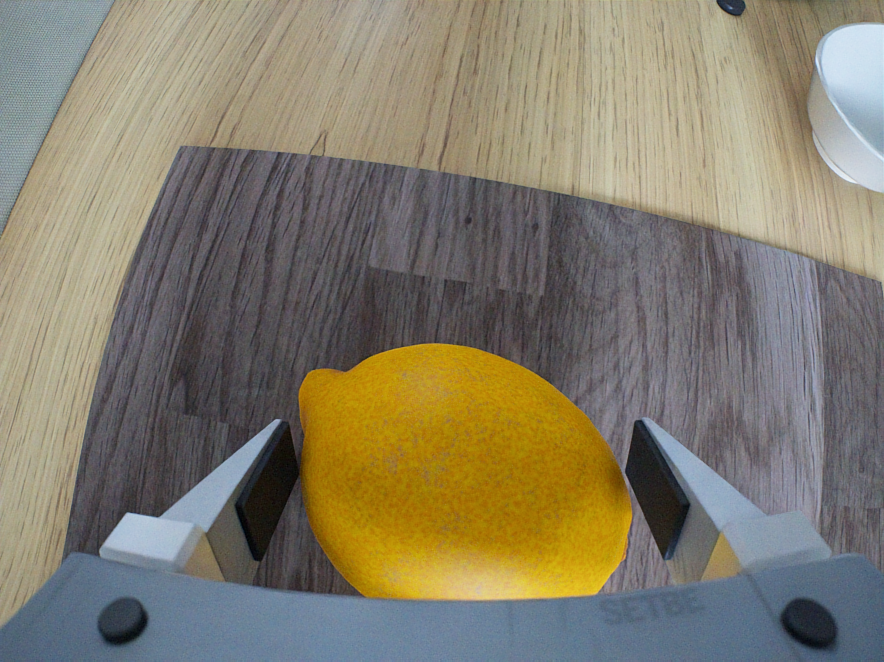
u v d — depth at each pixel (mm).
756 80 230
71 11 223
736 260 193
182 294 177
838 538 162
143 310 174
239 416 166
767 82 231
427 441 99
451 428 101
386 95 209
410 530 94
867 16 259
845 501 167
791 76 235
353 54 215
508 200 194
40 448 158
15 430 159
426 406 104
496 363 121
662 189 203
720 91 224
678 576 87
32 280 177
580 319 182
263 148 198
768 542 65
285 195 190
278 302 178
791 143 219
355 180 193
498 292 183
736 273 191
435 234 188
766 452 171
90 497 153
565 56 222
